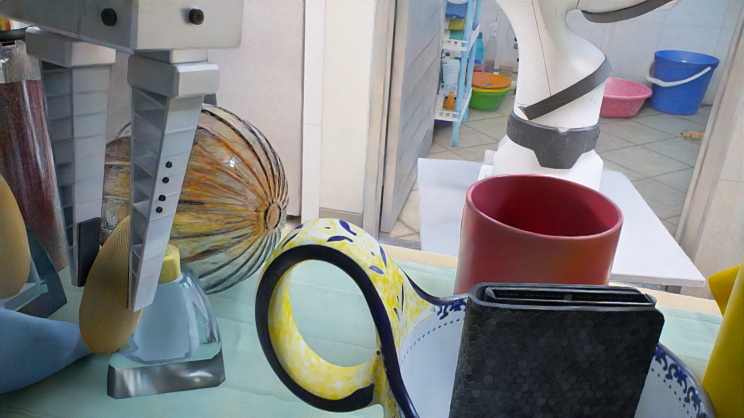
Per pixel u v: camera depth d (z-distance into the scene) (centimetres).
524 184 39.9
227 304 43.2
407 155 250.3
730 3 380.7
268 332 26.4
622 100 362.4
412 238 231.3
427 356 30.0
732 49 179.9
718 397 25.6
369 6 191.6
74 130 29.1
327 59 200.7
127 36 23.8
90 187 30.8
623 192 105.8
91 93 29.4
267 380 36.9
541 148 89.0
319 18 195.6
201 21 26.0
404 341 27.4
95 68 29.2
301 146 223.4
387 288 25.0
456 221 93.3
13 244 34.8
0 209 34.8
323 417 34.6
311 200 219.9
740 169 184.7
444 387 31.3
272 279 25.3
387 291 24.9
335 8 194.1
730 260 186.9
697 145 336.7
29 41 28.5
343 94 203.8
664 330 43.4
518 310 23.7
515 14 85.3
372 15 192.4
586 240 32.8
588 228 38.9
